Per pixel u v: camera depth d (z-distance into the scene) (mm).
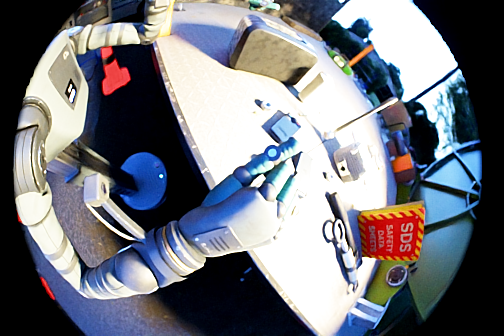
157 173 869
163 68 265
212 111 303
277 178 119
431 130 1518
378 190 623
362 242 424
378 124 1120
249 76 383
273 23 265
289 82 425
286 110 402
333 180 414
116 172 527
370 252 381
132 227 93
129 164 789
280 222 120
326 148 438
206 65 333
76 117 109
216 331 769
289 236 302
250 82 376
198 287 916
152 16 120
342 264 358
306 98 411
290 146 120
